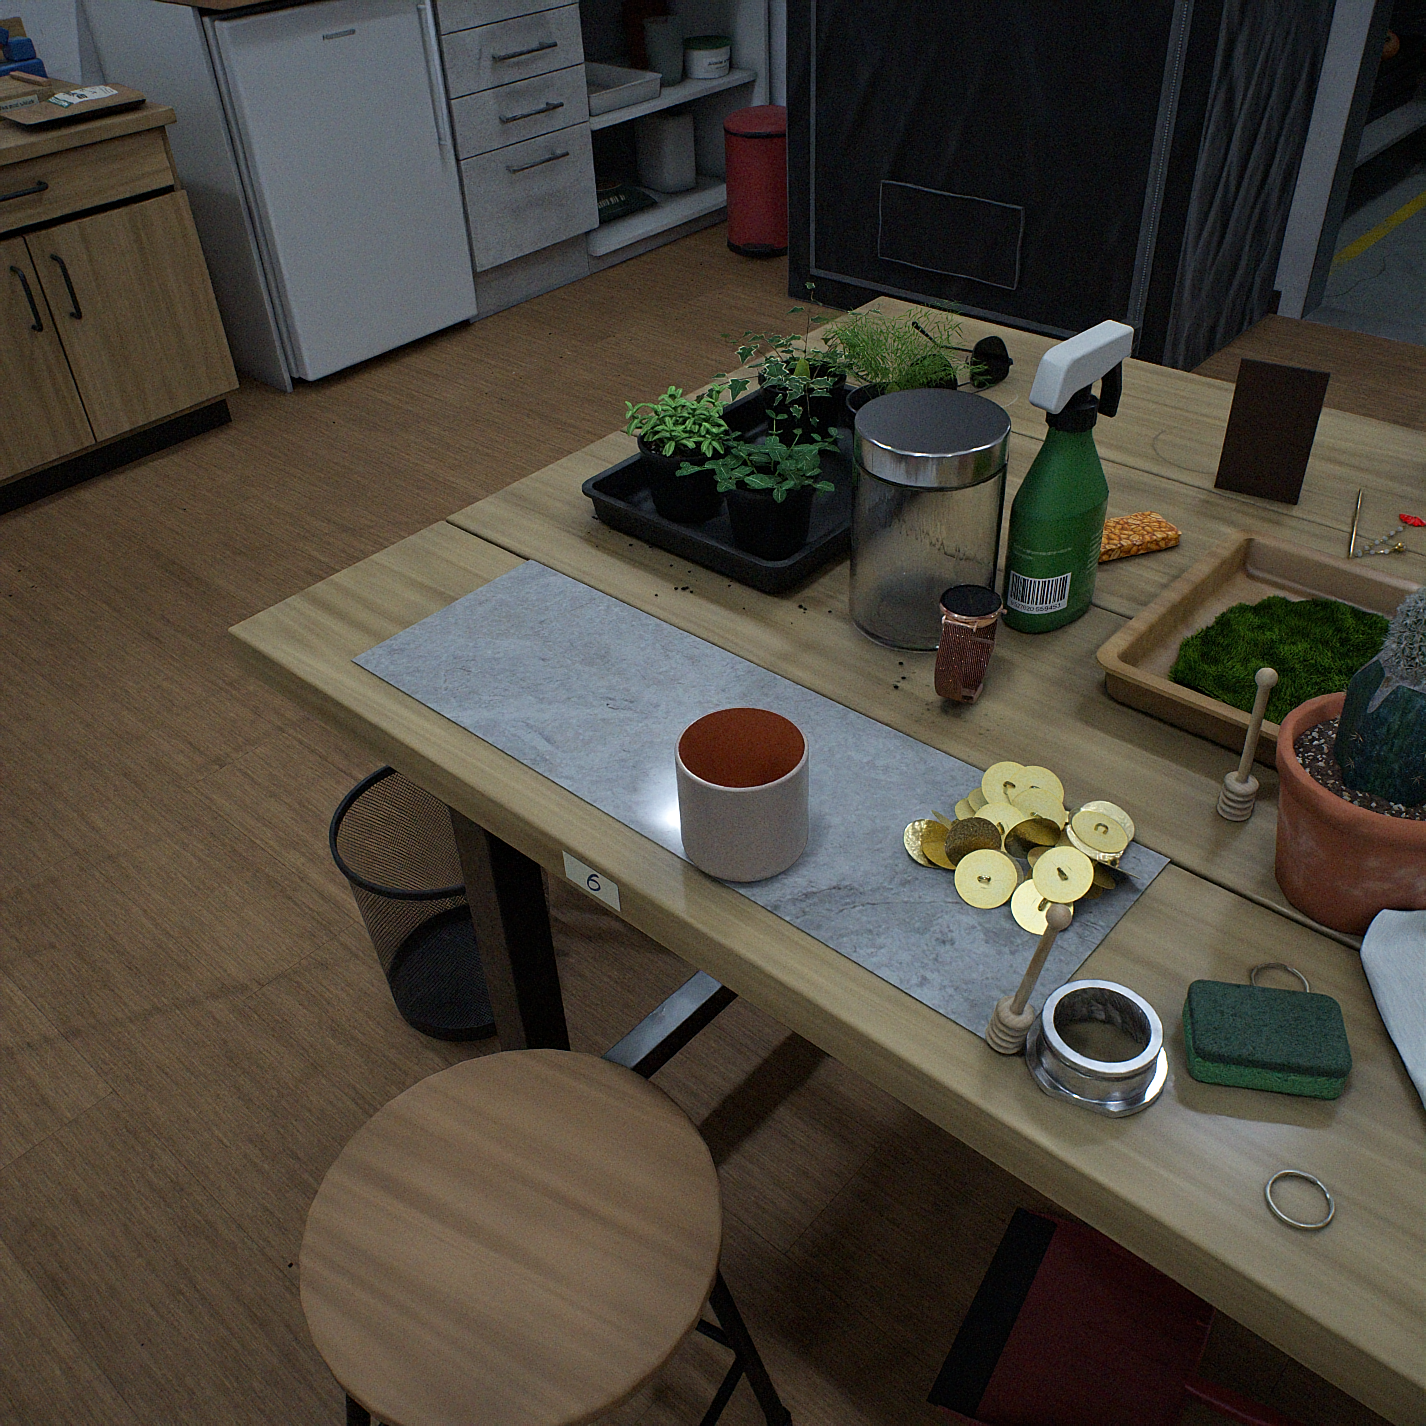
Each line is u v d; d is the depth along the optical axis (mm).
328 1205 983
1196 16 2625
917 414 933
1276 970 735
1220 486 1167
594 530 1163
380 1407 865
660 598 1070
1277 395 1098
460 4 3171
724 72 4014
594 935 1807
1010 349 1434
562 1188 984
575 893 1872
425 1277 934
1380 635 951
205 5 2753
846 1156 1516
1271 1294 592
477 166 3384
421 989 1611
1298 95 3041
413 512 2790
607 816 863
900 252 3356
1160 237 2889
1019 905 772
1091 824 811
